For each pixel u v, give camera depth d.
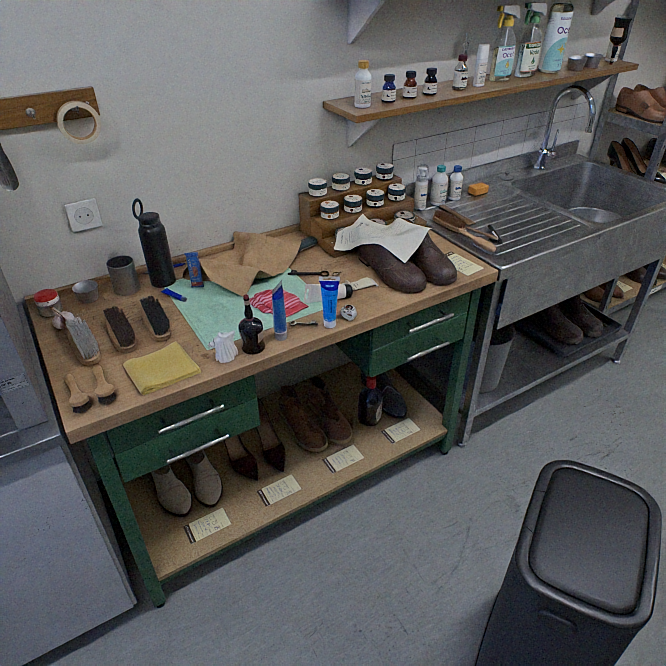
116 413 1.243
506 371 2.383
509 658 1.359
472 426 2.397
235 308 1.571
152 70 1.465
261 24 1.551
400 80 1.888
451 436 2.206
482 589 1.816
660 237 2.218
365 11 1.590
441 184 2.078
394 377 2.414
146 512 1.870
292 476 1.987
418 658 1.648
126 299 1.613
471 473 2.195
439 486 2.145
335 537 1.970
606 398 2.533
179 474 1.997
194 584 1.833
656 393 2.559
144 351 1.419
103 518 1.610
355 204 1.846
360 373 2.435
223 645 1.679
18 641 1.485
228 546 1.798
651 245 2.212
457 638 1.693
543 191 2.456
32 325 1.651
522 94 2.226
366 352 1.693
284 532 1.987
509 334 2.217
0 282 1.321
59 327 1.474
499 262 1.774
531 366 2.408
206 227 1.788
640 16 2.356
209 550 1.757
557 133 2.379
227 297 1.617
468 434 2.258
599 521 1.280
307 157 1.852
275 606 1.774
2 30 1.258
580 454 2.270
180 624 1.729
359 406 2.140
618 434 2.357
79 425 1.213
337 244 1.794
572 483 1.369
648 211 2.074
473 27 1.933
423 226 1.780
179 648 1.673
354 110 1.684
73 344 1.414
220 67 1.553
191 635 1.703
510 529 1.994
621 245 2.082
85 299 1.584
